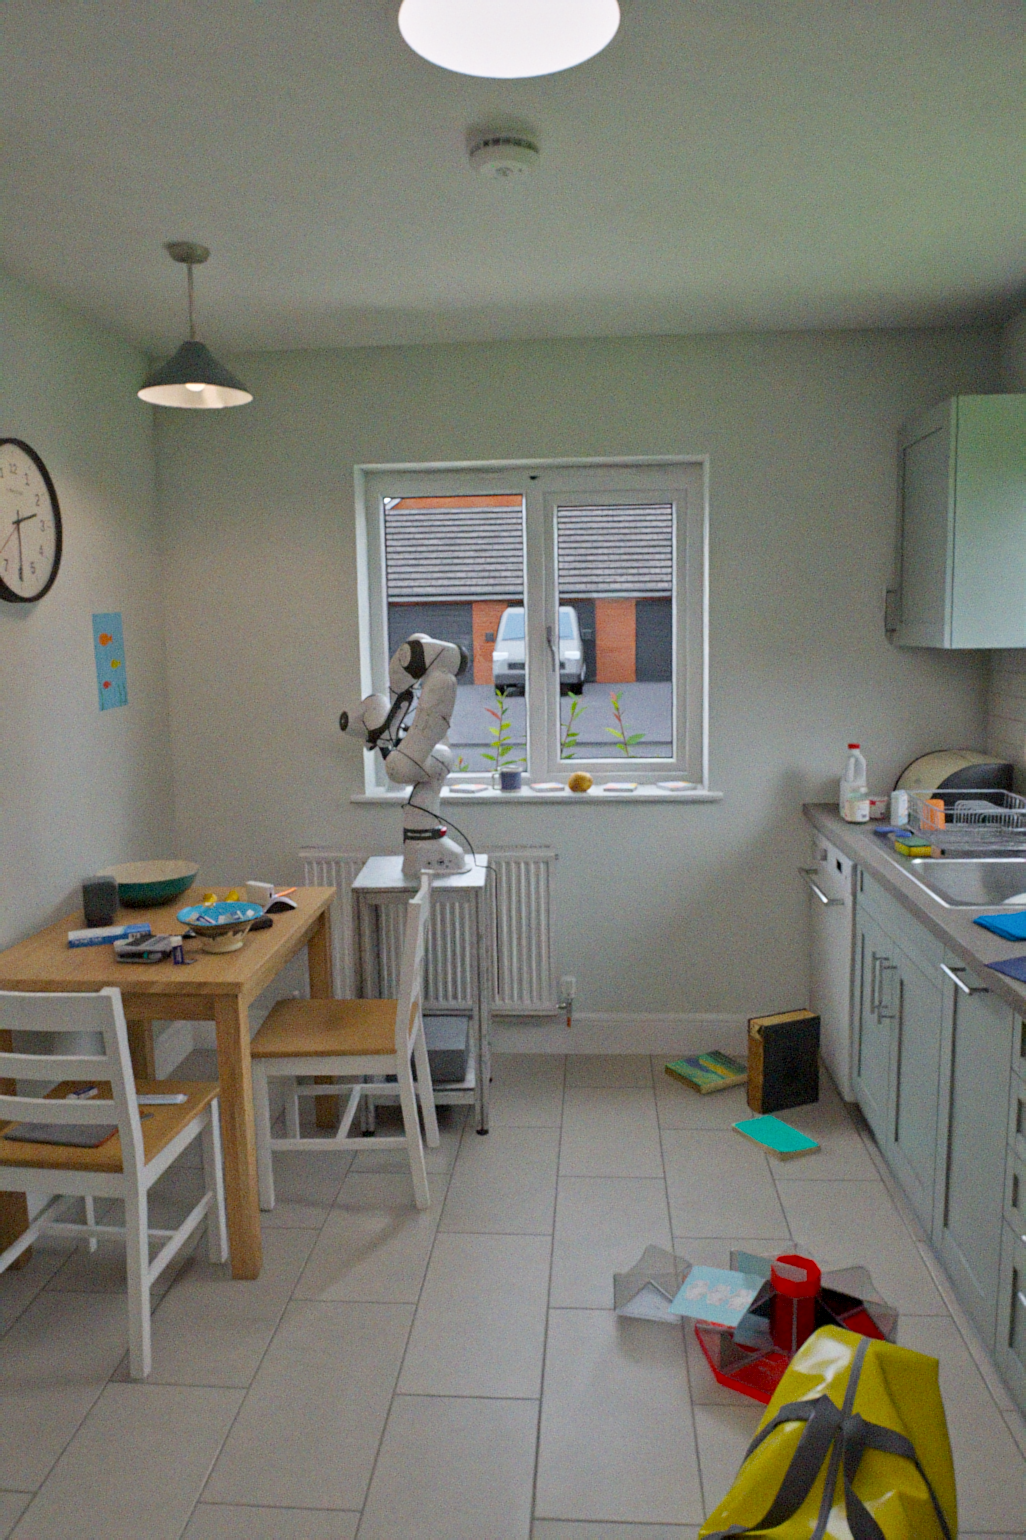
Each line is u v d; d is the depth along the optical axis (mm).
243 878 3933
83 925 2942
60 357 3080
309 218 2491
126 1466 1989
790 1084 3424
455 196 2381
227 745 3871
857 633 3661
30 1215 2844
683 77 1867
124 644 3501
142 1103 2494
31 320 2918
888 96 1941
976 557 3045
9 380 2808
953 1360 2238
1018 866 2797
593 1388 2184
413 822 3329
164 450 3746
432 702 3231
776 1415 1700
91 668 3270
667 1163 3104
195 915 2673
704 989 3865
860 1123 3323
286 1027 2975
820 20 1688
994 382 3521
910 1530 1482
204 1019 2512
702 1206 2869
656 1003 3884
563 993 3827
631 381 3604
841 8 1654
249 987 2494
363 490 3858
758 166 2245
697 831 3790
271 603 3791
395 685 3427
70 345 3140
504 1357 2284
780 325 3478
